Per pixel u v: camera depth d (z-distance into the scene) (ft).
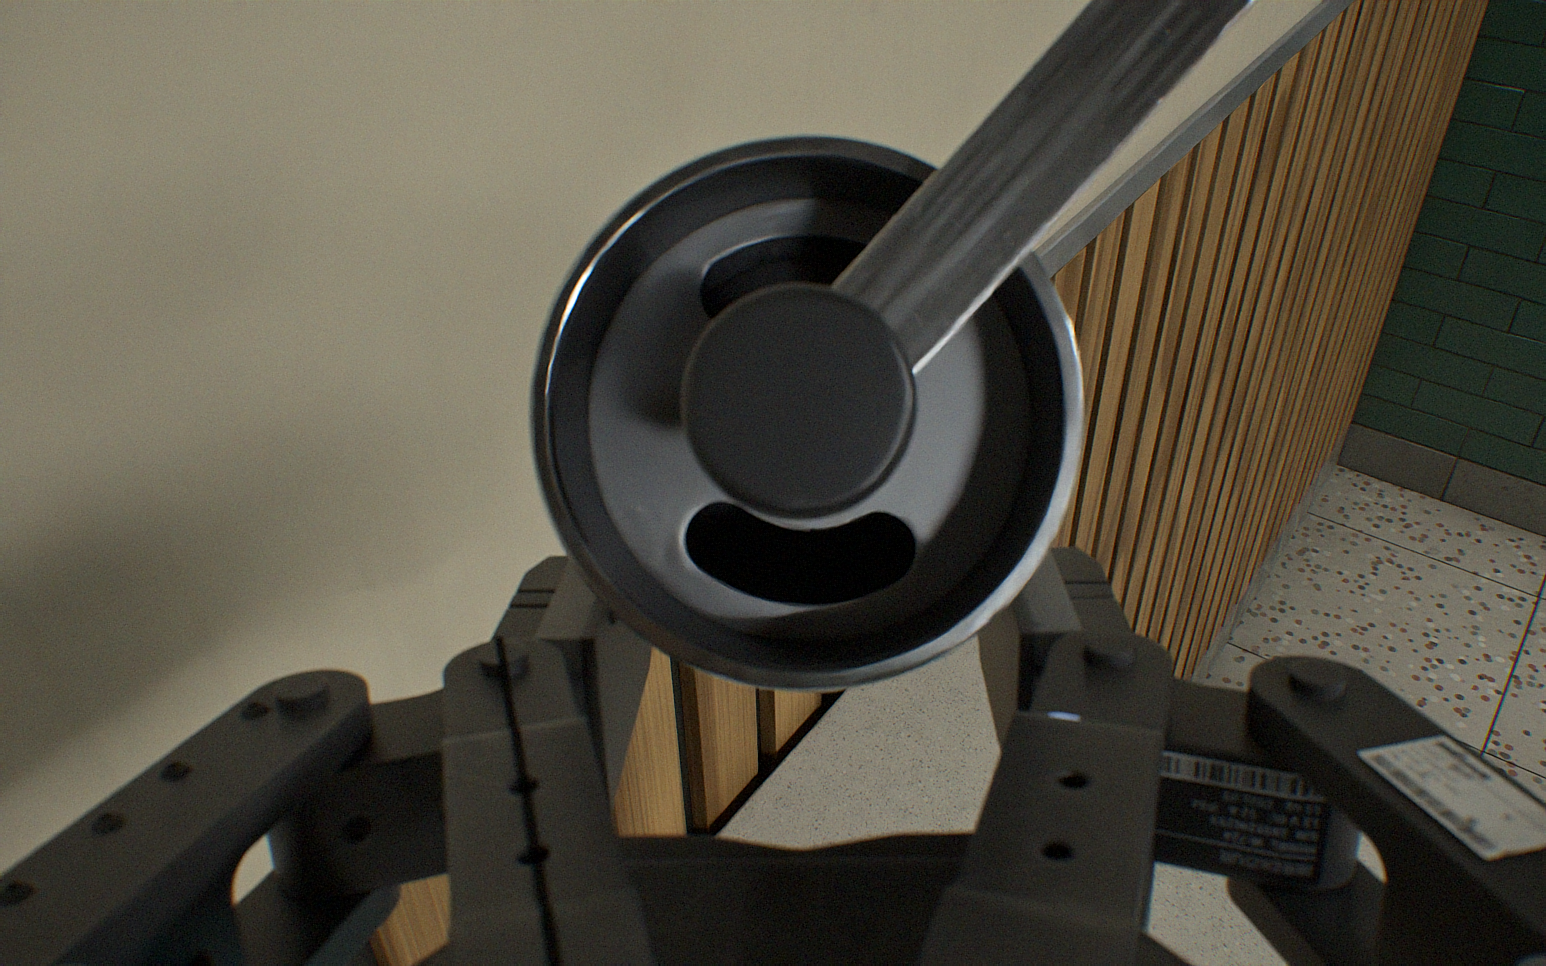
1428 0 4.887
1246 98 3.294
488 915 0.281
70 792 1.104
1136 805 0.312
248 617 1.197
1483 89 6.400
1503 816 0.329
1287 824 0.392
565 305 0.406
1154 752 0.334
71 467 0.996
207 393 1.073
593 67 1.312
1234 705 0.417
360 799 0.401
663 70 1.403
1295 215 4.301
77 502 1.010
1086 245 2.752
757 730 2.283
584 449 0.458
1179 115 2.951
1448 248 6.898
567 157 1.328
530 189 1.300
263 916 0.405
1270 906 0.398
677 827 2.073
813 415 0.322
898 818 2.153
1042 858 0.294
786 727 2.294
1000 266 0.373
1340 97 4.217
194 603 1.140
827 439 0.322
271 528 1.181
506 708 0.395
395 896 0.429
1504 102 6.375
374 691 1.380
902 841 0.339
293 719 0.394
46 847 0.336
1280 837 0.394
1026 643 0.442
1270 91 3.461
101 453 1.012
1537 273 6.701
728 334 0.322
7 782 1.049
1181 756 0.397
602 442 0.465
